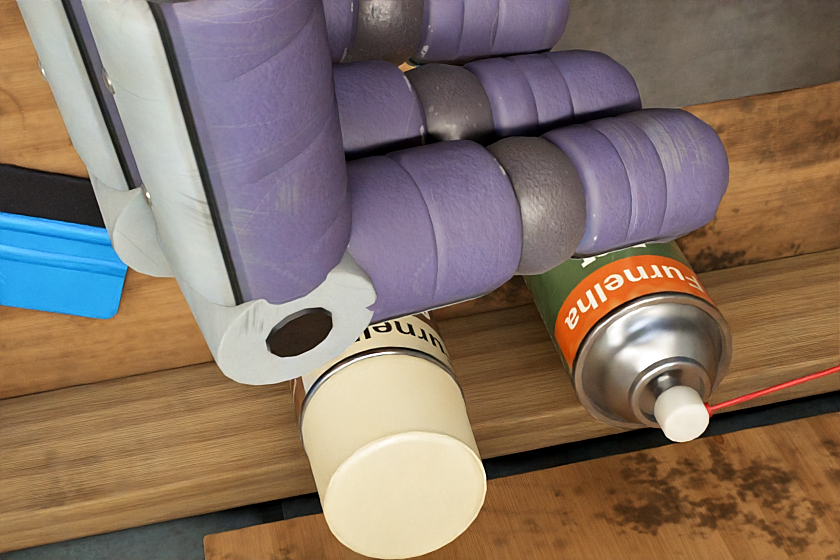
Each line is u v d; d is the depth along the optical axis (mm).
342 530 532
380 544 539
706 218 163
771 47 696
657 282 570
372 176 143
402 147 160
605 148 155
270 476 659
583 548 605
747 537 604
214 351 137
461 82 166
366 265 140
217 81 108
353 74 161
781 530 606
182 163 116
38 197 656
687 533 608
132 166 144
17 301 683
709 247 754
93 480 657
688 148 159
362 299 141
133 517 656
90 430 687
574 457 687
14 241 666
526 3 176
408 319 576
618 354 562
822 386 699
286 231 125
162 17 102
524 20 177
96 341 709
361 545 538
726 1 678
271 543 621
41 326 698
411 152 148
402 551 543
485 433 672
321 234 129
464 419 543
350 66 163
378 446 515
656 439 693
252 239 125
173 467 660
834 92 719
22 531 647
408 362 549
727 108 712
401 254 141
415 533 540
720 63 695
